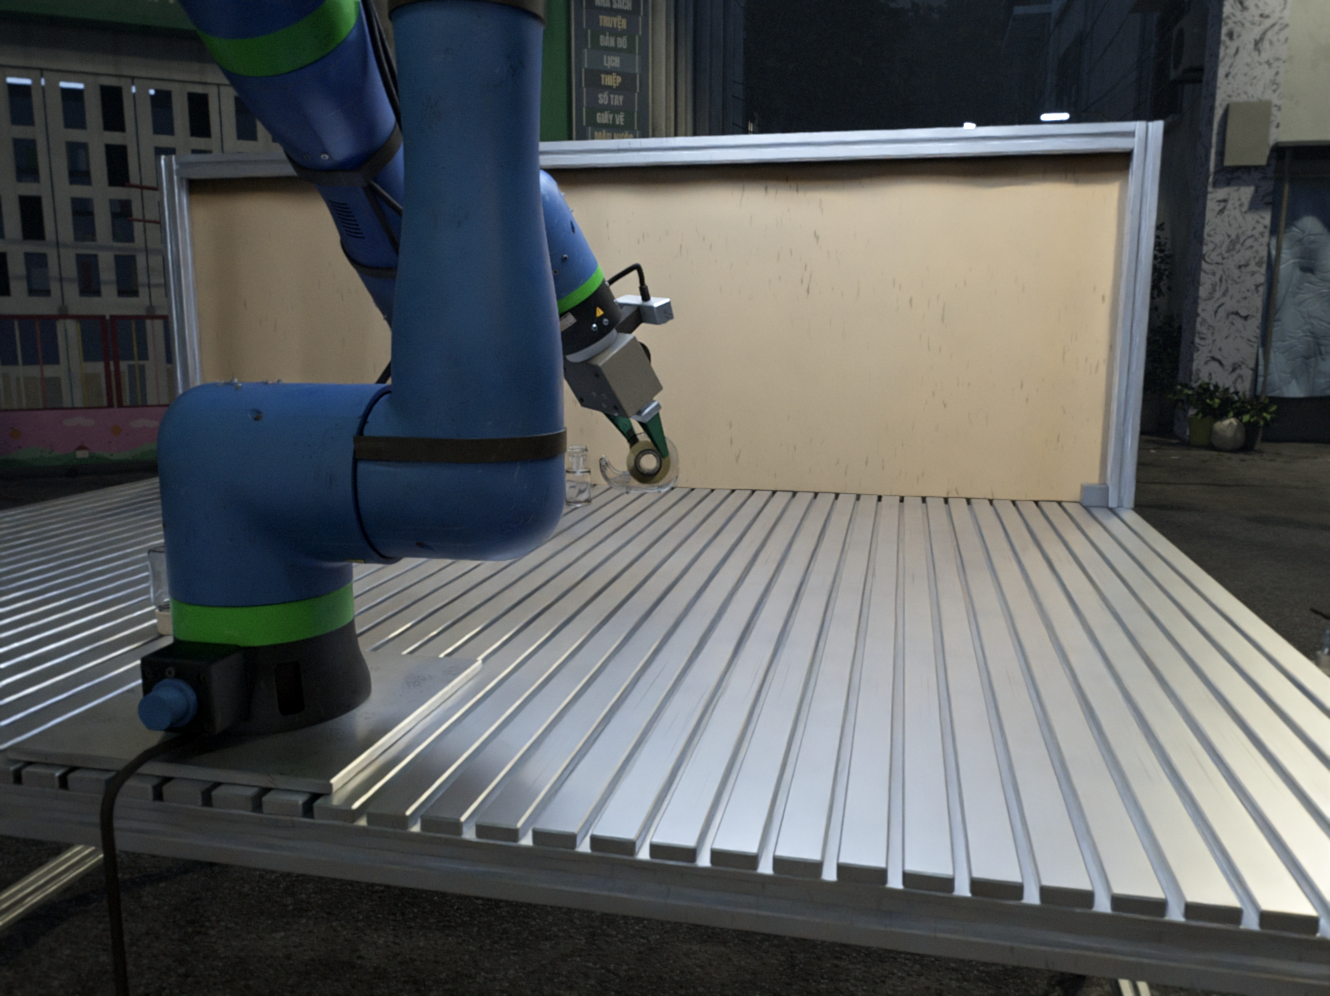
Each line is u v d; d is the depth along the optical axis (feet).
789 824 2.149
